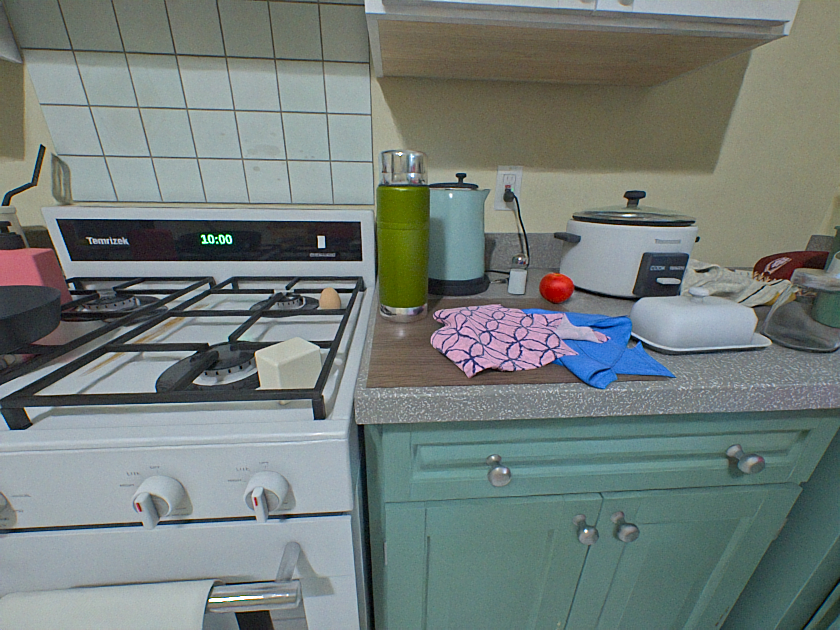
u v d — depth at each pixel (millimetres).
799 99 856
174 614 317
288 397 355
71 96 743
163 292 700
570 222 723
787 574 548
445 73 742
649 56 634
